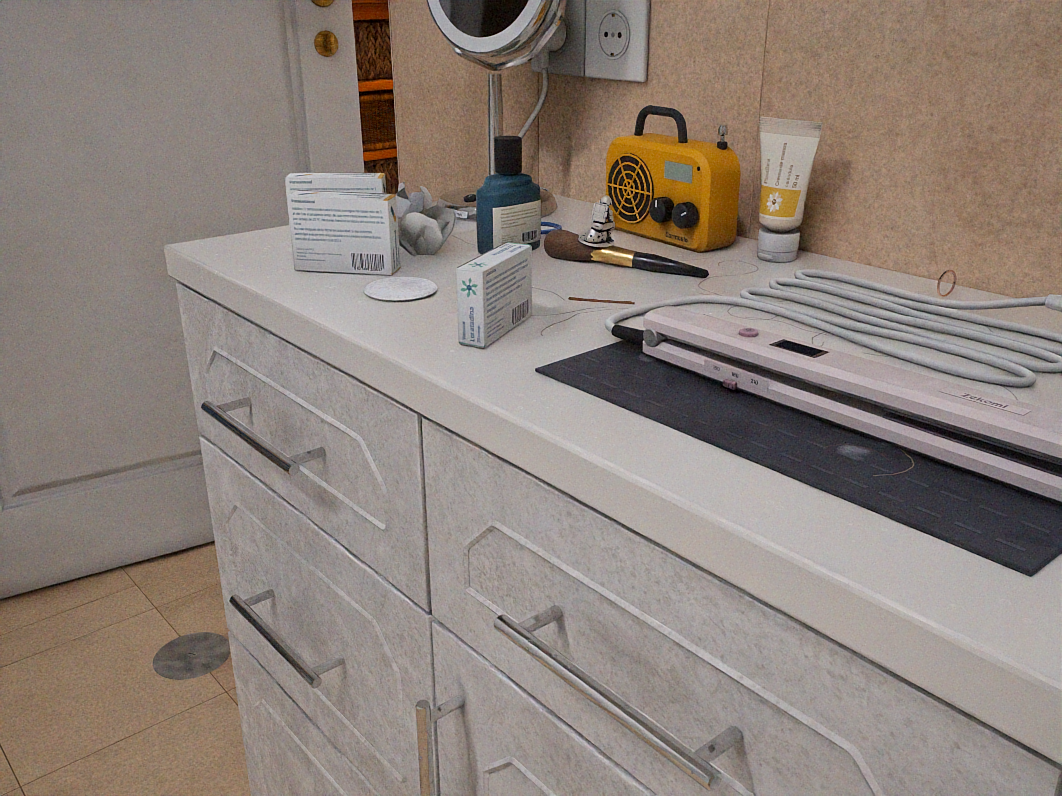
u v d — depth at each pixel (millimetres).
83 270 1684
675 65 934
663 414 538
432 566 666
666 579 483
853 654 406
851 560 408
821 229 856
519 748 637
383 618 747
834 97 815
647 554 489
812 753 437
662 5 928
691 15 905
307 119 1791
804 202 817
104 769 1423
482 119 1178
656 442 512
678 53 927
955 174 754
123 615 1762
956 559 408
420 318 701
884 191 802
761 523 435
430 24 1209
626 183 909
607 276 799
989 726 367
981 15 712
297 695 940
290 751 997
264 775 1087
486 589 618
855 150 813
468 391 576
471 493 603
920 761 393
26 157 1586
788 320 693
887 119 785
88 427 1776
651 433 522
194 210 1744
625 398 559
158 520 1900
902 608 378
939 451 478
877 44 776
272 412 812
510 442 549
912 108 767
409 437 645
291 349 752
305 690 919
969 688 362
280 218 1828
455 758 713
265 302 757
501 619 547
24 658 1657
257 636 987
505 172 834
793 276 795
